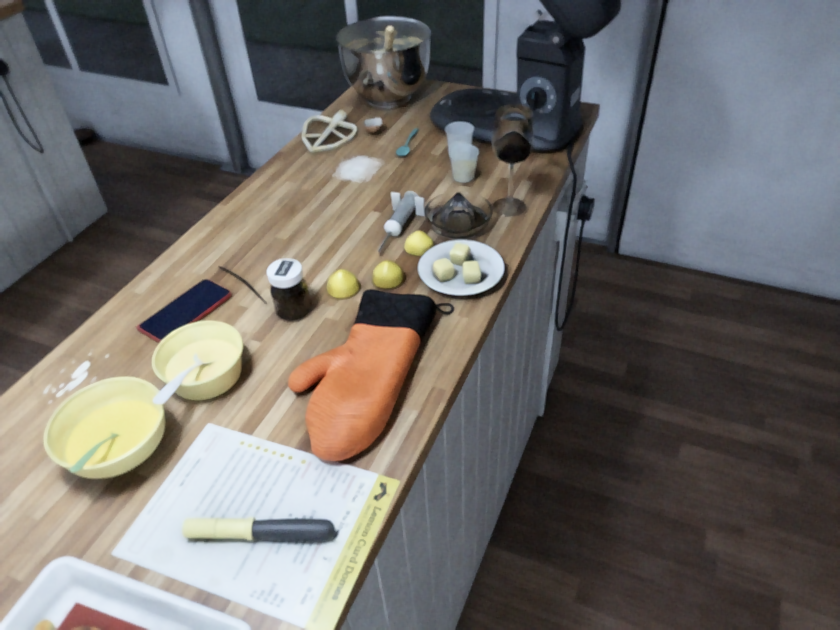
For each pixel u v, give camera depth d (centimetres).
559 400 213.3
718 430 202.3
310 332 108.5
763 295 245.1
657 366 222.1
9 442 94.7
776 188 224.2
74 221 288.5
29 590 74.7
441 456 106.8
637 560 173.6
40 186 268.8
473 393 117.0
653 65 220.5
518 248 122.3
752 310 239.6
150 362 105.1
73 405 92.1
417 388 98.8
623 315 240.5
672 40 207.0
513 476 192.3
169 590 77.9
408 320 103.2
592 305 245.1
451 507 123.5
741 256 245.3
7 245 262.1
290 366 103.2
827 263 233.9
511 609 165.7
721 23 198.0
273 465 89.9
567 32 131.5
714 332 232.4
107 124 348.5
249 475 88.9
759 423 203.5
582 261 263.9
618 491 188.5
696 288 249.5
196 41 289.7
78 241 288.4
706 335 231.5
